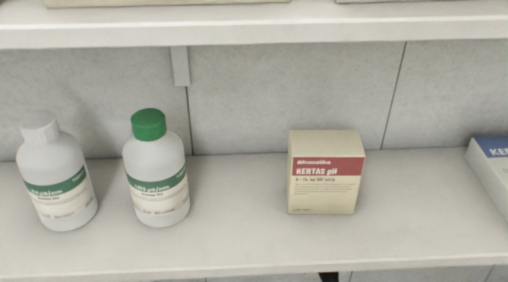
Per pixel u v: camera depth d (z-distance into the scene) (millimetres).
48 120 448
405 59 539
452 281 837
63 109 556
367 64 540
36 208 493
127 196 550
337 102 572
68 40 306
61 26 301
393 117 592
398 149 621
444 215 529
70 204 486
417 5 328
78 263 476
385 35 317
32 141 444
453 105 585
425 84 562
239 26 307
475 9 323
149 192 475
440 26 315
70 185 474
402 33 317
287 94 560
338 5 327
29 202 542
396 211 534
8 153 593
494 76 561
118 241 498
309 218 525
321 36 315
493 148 568
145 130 443
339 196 510
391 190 560
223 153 614
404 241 500
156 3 322
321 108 576
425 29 316
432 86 565
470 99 581
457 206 540
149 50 513
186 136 592
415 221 522
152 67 526
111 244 495
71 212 492
